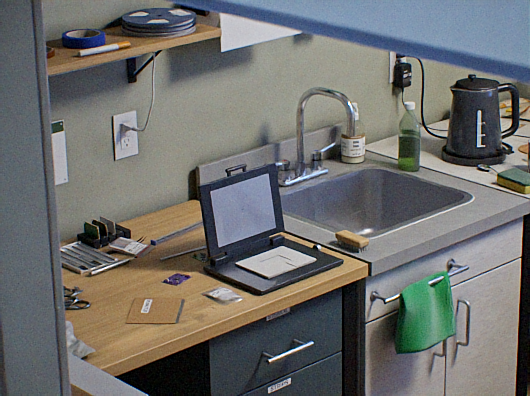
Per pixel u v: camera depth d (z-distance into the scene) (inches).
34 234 49.26
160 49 133.33
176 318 122.99
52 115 137.10
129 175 145.27
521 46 25.77
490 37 26.24
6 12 46.37
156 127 146.15
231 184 132.97
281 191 152.70
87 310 125.02
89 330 121.20
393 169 158.72
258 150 154.95
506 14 25.84
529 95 183.98
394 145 166.71
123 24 136.42
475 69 28.40
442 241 140.40
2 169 47.73
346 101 147.91
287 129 158.91
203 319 122.82
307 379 133.34
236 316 123.54
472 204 147.88
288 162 153.80
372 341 138.15
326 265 132.03
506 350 153.80
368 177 159.06
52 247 50.21
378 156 163.06
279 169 154.22
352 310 135.59
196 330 120.82
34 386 50.85
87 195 142.27
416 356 143.40
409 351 137.43
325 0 29.15
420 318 137.05
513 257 150.55
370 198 159.70
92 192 142.60
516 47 25.86
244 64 152.23
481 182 154.15
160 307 125.13
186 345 120.34
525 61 25.78
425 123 174.64
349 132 148.45
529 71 27.43
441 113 176.24
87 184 141.94
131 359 116.54
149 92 144.44
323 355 134.06
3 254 48.58
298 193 152.57
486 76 180.46
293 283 129.68
